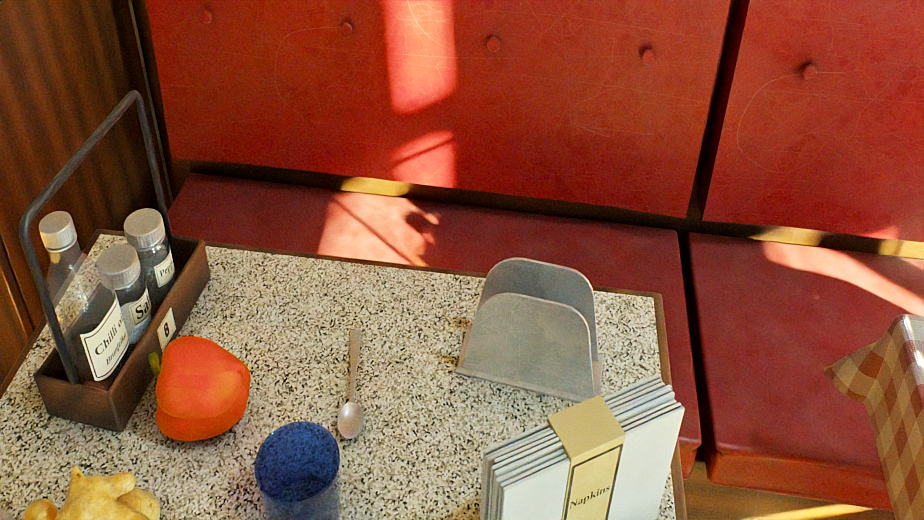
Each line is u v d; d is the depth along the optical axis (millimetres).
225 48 1332
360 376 814
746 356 1228
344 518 704
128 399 768
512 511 592
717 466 1136
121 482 640
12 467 739
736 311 1293
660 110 1259
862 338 1254
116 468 739
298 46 1305
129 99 772
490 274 802
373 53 1288
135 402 782
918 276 1350
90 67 1343
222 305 881
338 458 747
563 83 1263
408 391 801
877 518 1198
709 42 1191
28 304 1227
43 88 1219
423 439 762
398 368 821
